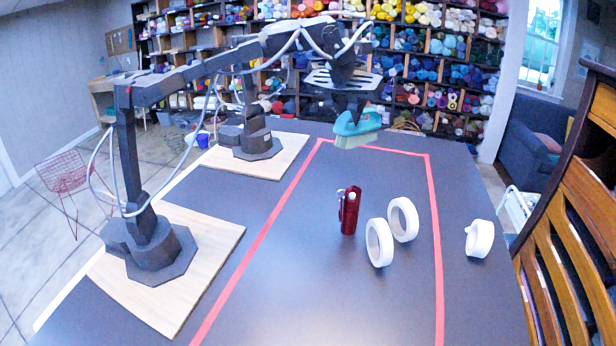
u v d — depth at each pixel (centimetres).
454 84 230.8
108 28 307.5
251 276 53.2
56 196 196.2
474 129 242.1
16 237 134.2
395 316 44.1
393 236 63.4
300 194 78.9
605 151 44.1
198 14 254.3
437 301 45.9
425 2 194.3
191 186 81.7
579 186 45.6
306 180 85.3
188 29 261.9
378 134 116.0
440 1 188.5
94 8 279.3
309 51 249.3
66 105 280.3
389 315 44.5
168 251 50.5
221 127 281.6
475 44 198.4
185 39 271.0
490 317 40.0
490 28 184.9
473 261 53.8
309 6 223.4
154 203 71.5
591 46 158.7
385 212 71.4
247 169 88.7
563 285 43.2
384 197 77.2
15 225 146.4
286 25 36.1
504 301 42.4
